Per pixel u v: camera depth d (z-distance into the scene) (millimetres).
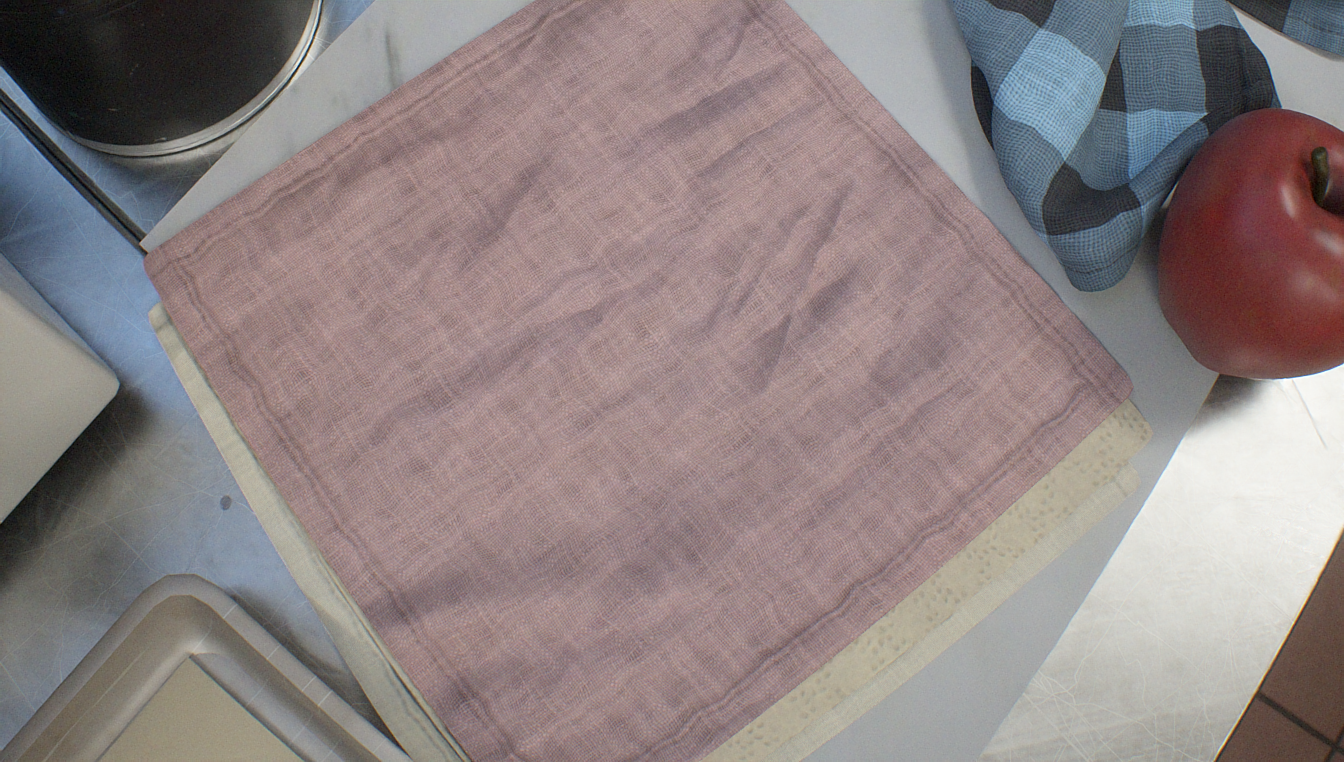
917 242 334
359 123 350
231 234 334
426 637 288
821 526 301
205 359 318
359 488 304
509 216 337
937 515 302
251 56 335
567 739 277
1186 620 292
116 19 286
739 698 282
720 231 336
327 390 315
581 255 332
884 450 309
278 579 297
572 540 299
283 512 303
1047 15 344
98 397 295
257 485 306
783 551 298
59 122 338
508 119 350
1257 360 283
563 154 345
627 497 304
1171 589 296
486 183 341
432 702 280
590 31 362
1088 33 340
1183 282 296
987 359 320
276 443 309
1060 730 281
